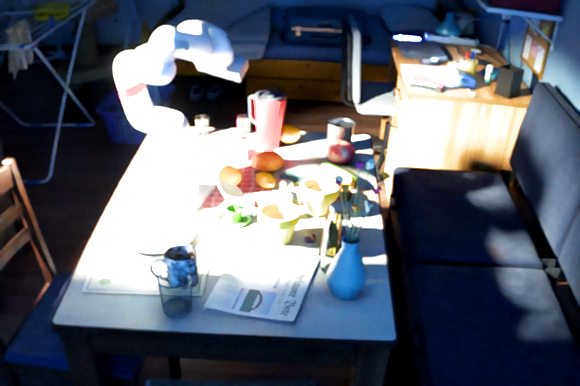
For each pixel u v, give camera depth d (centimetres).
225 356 153.4
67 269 274.7
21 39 309.5
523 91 300.1
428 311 207.3
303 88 440.2
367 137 238.2
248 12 461.9
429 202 262.7
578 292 207.6
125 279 158.5
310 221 187.7
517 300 214.3
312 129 412.1
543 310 210.8
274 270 166.2
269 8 486.4
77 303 149.9
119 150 371.2
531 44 300.7
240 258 168.3
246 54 419.3
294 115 429.0
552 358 191.5
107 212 183.7
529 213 284.4
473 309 209.2
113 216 181.4
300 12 425.7
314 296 160.0
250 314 151.5
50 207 315.0
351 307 157.7
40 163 353.0
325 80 437.7
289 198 182.7
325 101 454.2
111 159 361.3
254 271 165.0
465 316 206.0
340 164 218.4
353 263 153.0
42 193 325.7
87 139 381.5
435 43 346.9
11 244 179.5
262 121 215.5
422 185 272.6
